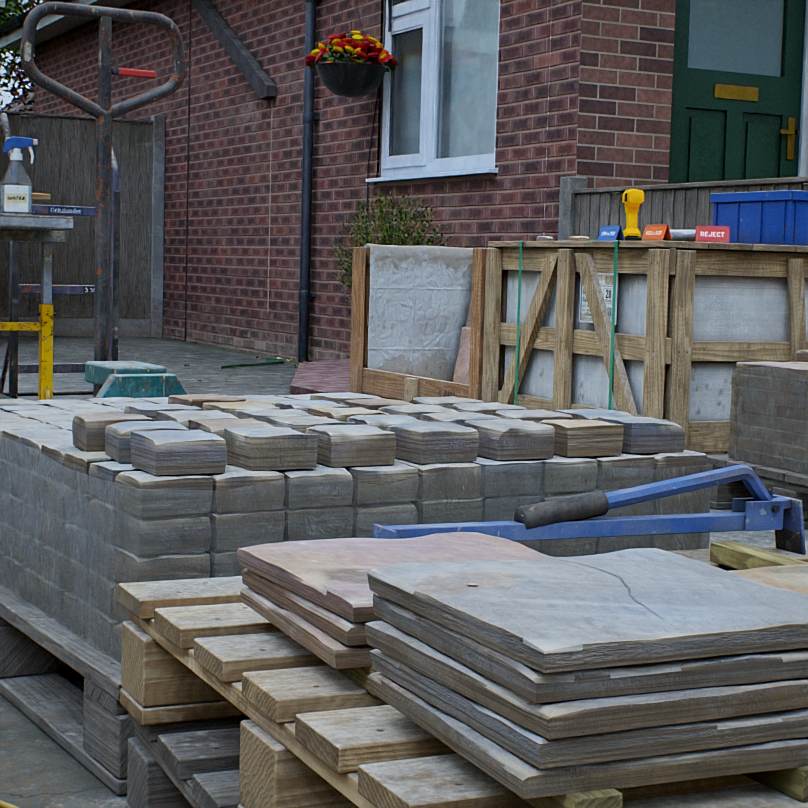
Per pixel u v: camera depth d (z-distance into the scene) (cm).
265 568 157.3
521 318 559.8
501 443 228.6
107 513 210.8
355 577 148.7
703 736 112.1
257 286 1160.2
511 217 834.5
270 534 210.0
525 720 108.6
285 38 1106.2
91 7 339.5
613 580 127.4
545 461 231.2
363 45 930.7
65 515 226.8
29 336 1307.7
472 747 114.3
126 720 198.2
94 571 217.9
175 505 202.9
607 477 237.1
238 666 152.9
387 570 129.6
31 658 246.3
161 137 1342.6
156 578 202.4
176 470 204.1
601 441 237.4
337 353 1034.4
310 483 212.2
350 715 134.8
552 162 798.0
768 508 216.8
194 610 173.5
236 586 186.8
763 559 201.1
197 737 175.7
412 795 114.9
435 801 114.0
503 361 575.1
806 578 142.3
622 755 109.5
